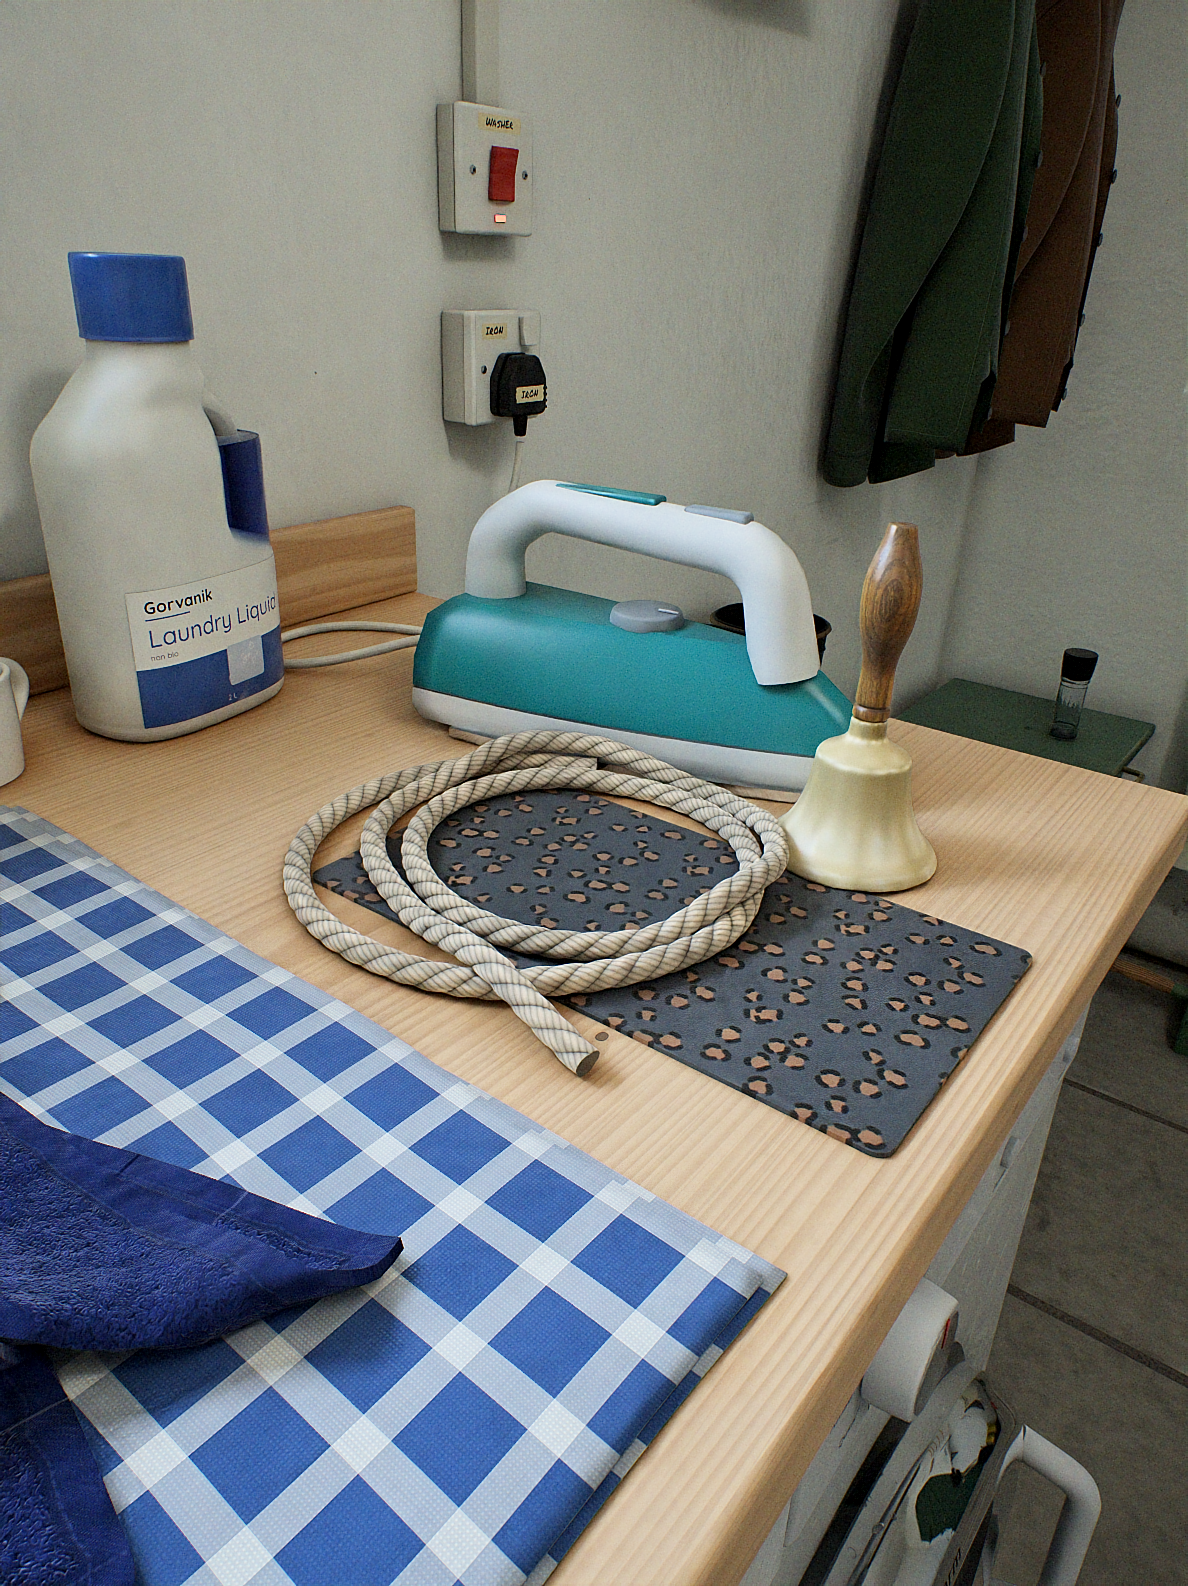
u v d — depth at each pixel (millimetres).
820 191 1320
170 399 597
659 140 1062
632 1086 393
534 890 507
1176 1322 1393
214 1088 382
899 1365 424
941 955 470
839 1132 373
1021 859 554
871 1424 504
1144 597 1921
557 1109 382
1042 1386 1307
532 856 536
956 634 2139
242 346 773
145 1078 386
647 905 499
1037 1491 1196
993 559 2052
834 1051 411
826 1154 367
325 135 779
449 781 594
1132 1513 1180
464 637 649
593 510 612
